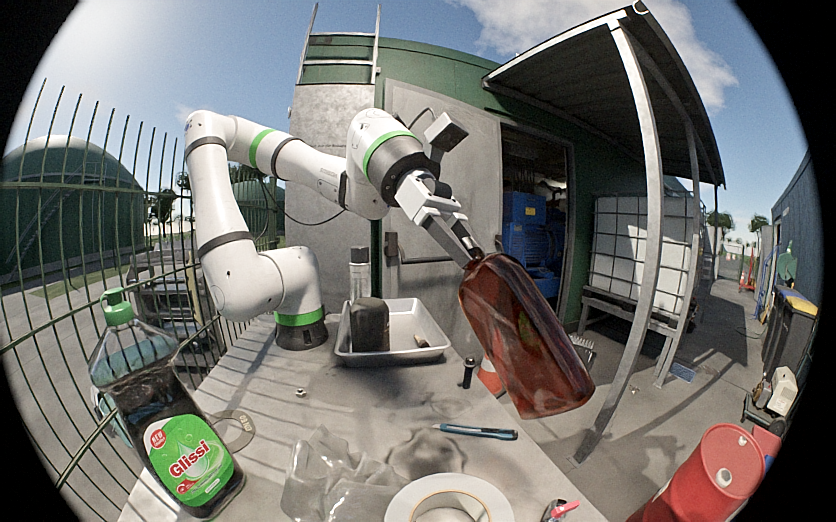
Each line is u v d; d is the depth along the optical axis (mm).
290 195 1207
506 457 242
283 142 480
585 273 2178
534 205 3253
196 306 1289
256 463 205
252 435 252
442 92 1531
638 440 680
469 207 1538
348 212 1300
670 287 1140
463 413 348
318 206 1255
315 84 1117
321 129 1183
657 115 1032
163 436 94
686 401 709
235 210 394
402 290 1382
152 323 1215
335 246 1313
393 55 1393
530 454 238
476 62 1532
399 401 384
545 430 1043
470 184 1517
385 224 1274
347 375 456
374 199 450
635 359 619
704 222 1082
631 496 373
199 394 299
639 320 615
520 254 3390
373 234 1591
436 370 484
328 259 1315
